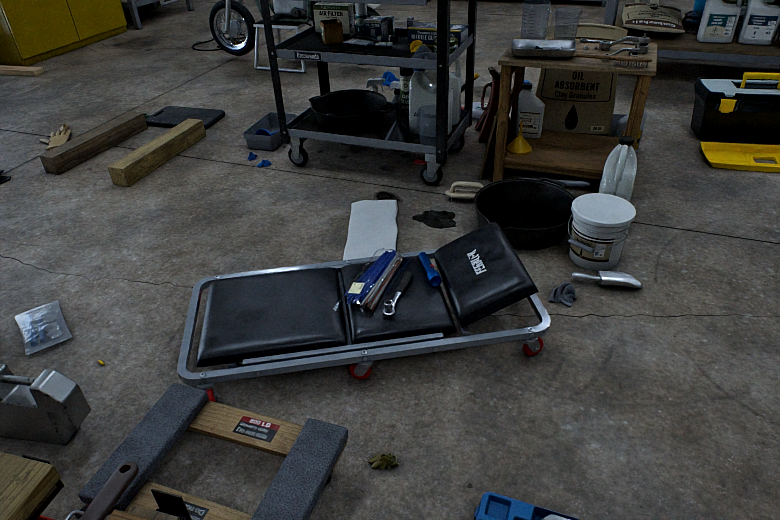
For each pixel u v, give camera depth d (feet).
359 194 8.006
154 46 15.082
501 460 4.419
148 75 12.987
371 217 7.428
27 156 9.519
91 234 7.397
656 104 10.365
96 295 6.330
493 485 4.247
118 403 5.036
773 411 4.700
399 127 7.975
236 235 7.243
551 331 5.582
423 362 5.305
